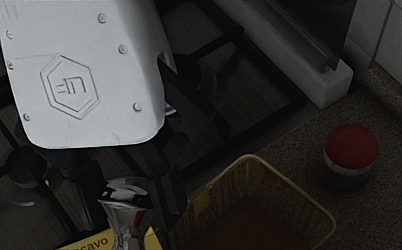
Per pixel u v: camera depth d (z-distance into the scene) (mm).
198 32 1079
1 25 454
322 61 939
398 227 890
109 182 512
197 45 1069
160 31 439
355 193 917
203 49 1013
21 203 993
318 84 959
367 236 891
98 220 528
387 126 952
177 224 933
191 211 939
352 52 983
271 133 988
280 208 923
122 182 505
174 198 482
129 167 992
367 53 958
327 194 922
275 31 996
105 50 424
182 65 1025
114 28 415
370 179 923
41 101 467
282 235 902
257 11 1015
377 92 962
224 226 919
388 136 946
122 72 427
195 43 1071
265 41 1020
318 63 949
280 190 864
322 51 932
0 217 991
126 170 995
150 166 471
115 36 417
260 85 1024
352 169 876
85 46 428
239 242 907
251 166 955
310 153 951
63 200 988
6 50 461
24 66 459
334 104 978
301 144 958
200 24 1085
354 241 890
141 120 438
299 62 973
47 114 470
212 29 1078
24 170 986
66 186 997
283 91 1014
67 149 497
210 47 1013
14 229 980
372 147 874
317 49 936
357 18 935
